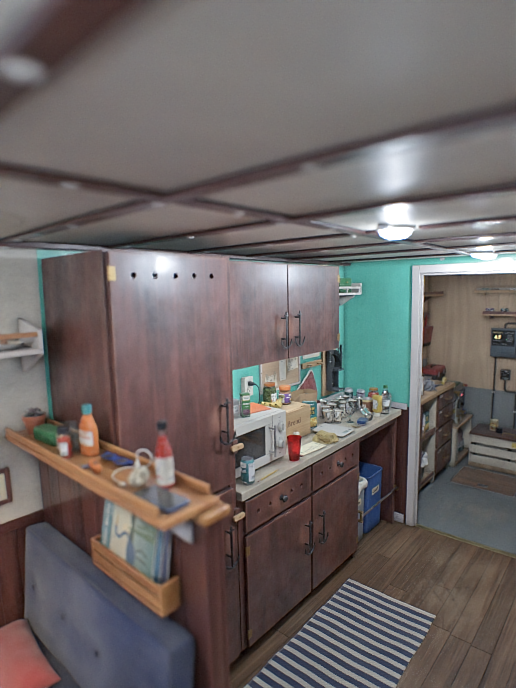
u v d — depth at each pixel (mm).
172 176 761
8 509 1643
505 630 2191
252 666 2031
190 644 1119
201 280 1674
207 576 1069
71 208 1016
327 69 395
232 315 2027
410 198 983
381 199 992
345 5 302
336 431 2678
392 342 3217
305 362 3096
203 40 344
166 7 300
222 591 1113
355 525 2783
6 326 1604
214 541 1081
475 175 781
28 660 1374
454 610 2357
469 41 347
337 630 2242
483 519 3304
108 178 761
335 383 3343
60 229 1258
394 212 1165
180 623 1175
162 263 1533
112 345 1413
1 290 1583
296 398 2977
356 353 3423
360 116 508
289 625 2293
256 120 516
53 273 1621
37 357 1551
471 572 2679
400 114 502
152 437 1546
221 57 371
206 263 1688
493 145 612
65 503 1591
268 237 1679
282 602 2221
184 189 840
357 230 1473
